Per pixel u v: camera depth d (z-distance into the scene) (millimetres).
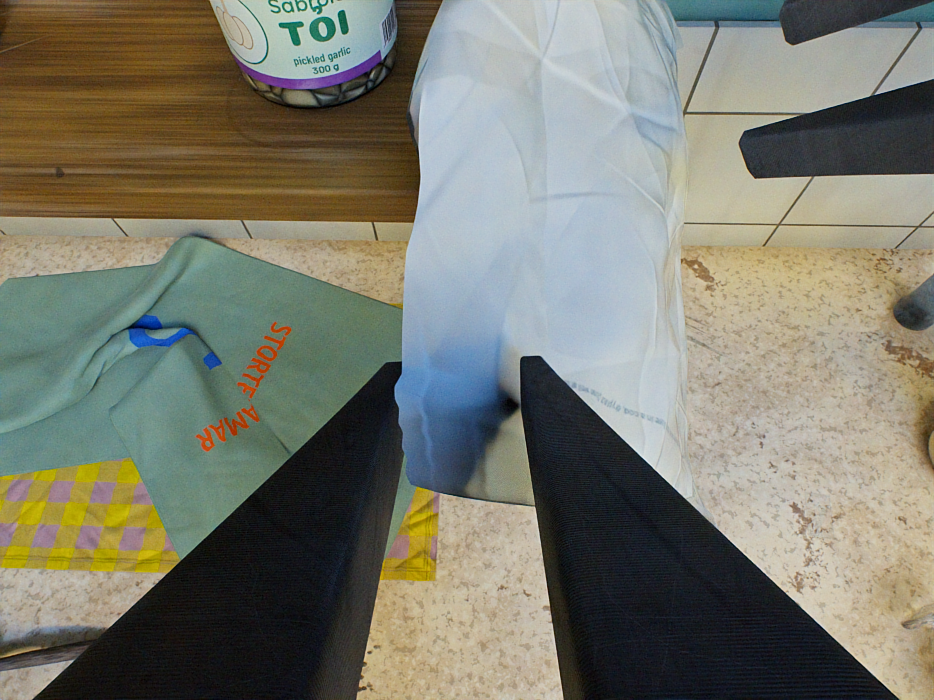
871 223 637
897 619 504
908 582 517
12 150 247
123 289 665
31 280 673
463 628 506
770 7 439
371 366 616
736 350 621
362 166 240
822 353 617
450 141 120
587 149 158
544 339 132
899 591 514
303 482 72
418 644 501
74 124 253
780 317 637
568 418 84
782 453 570
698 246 681
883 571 521
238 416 589
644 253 156
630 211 158
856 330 629
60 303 657
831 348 620
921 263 665
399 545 537
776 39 449
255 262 679
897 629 500
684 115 516
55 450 581
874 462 565
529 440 91
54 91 263
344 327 637
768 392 599
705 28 443
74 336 633
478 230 122
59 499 561
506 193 130
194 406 578
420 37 275
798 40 176
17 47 276
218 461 556
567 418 84
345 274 672
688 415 589
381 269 674
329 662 51
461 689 486
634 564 56
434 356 99
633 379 149
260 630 51
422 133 118
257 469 559
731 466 565
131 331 614
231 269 675
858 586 516
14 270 682
